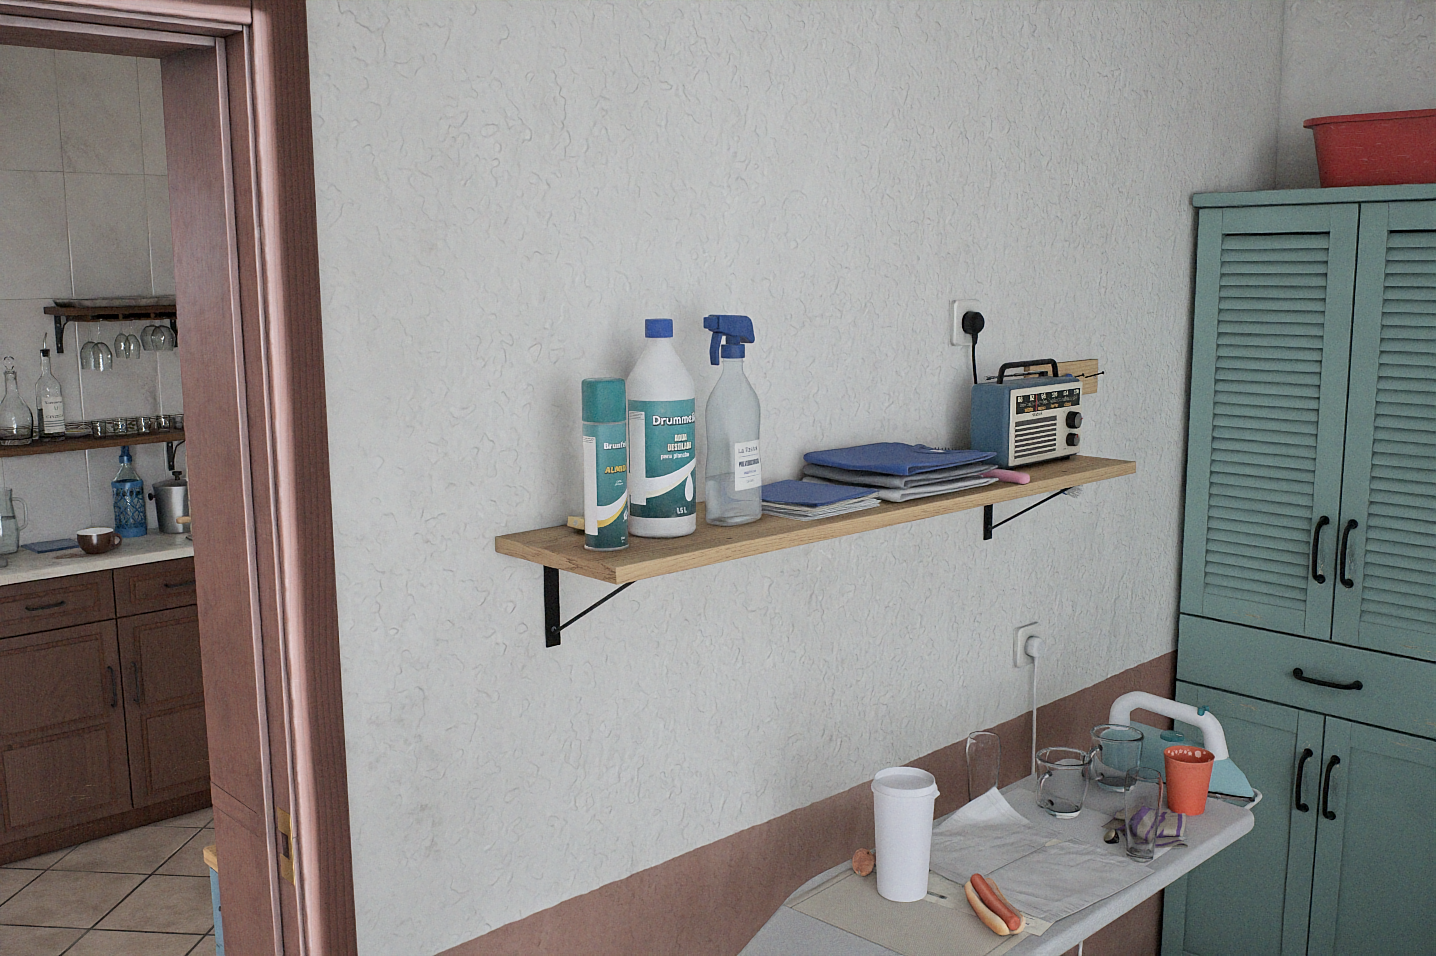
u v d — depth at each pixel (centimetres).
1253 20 305.3
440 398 167.8
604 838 195.1
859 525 186.7
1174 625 311.0
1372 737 275.7
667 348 171.8
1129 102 272.0
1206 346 293.1
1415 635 267.0
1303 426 279.8
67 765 396.6
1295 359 280.1
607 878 196.4
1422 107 295.7
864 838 238.2
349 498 160.6
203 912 363.6
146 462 443.7
